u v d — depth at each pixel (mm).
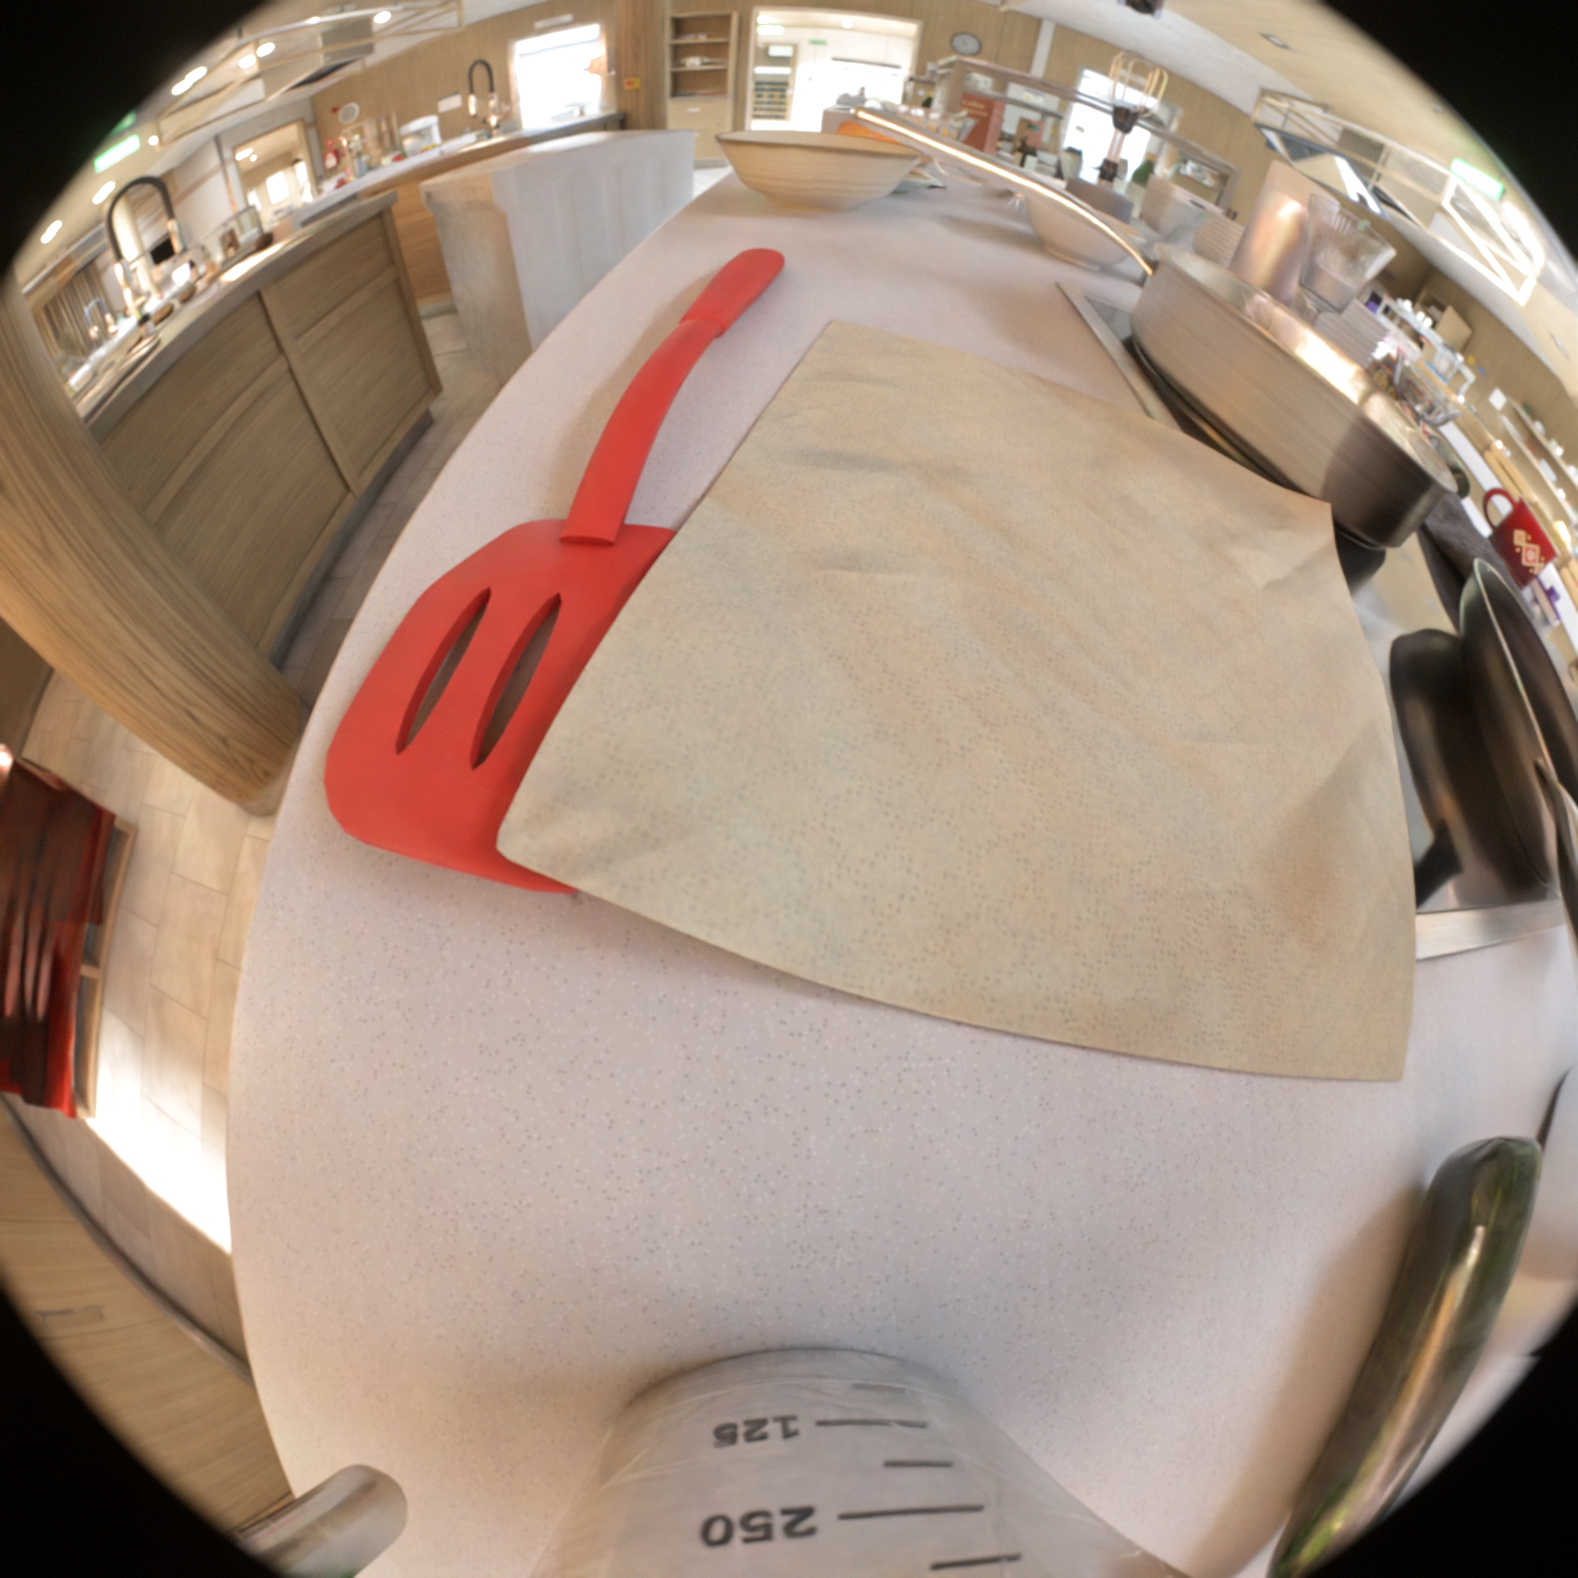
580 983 101
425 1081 90
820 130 1520
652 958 104
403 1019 94
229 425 707
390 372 1217
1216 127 2134
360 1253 71
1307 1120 93
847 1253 84
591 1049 96
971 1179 91
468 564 130
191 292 649
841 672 127
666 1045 98
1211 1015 103
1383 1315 59
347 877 103
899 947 106
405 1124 85
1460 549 211
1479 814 133
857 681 127
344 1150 80
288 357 792
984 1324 78
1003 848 115
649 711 109
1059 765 123
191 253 2007
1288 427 167
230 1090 79
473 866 94
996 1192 89
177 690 627
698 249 248
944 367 193
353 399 1109
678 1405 58
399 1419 53
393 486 1432
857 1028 101
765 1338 76
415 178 1237
